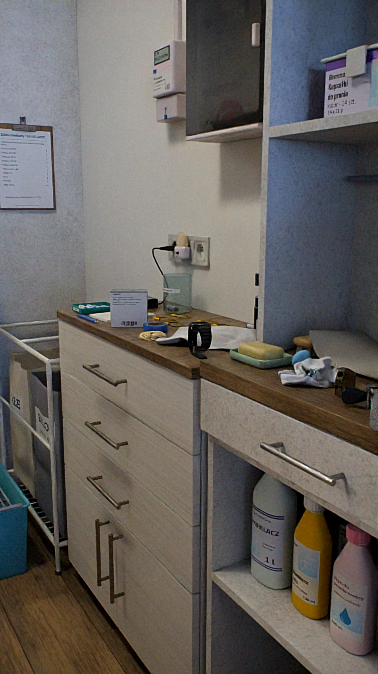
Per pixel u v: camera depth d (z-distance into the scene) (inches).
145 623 56.83
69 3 89.80
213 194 64.75
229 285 63.99
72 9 90.18
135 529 56.51
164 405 48.83
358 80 37.99
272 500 43.16
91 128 90.45
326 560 40.38
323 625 40.69
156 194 75.49
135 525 56.42
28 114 89.62
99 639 64.98
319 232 46.18
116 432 57.97
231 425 40.83
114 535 61.24
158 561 53.02
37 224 93.23
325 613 41.32
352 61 37.76
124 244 84.91
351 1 43.79
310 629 40.30
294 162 43.74
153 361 49.35
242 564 47.61
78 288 98.55
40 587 73.82
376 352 44.74
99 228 91.83
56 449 75.05
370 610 37.28
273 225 43.78
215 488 45.40
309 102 43.47
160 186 74.41
